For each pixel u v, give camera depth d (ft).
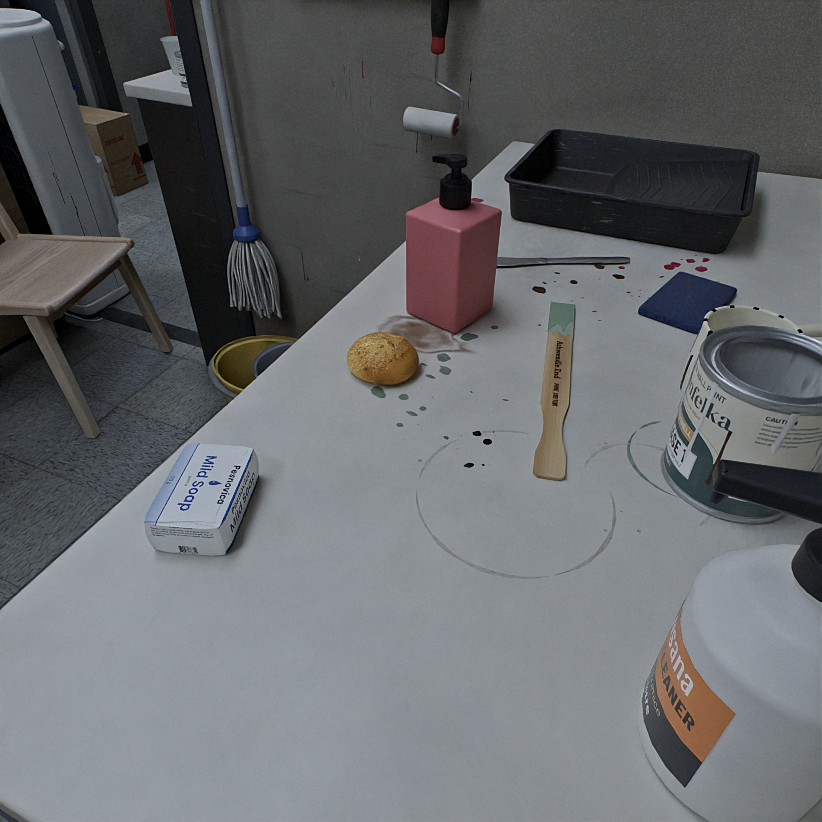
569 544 1.631
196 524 1.542
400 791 1.190
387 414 2.032
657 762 1.190
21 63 6.544
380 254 5.263
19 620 1.466
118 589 1.527
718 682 0.970
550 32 3.820
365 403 2.076
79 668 1.376
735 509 1.664
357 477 1.814
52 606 1.493
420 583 1.538
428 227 2.209
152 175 12.018
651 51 3.665
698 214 2.818
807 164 3.669
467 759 1.233
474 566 1.575
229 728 1.277
